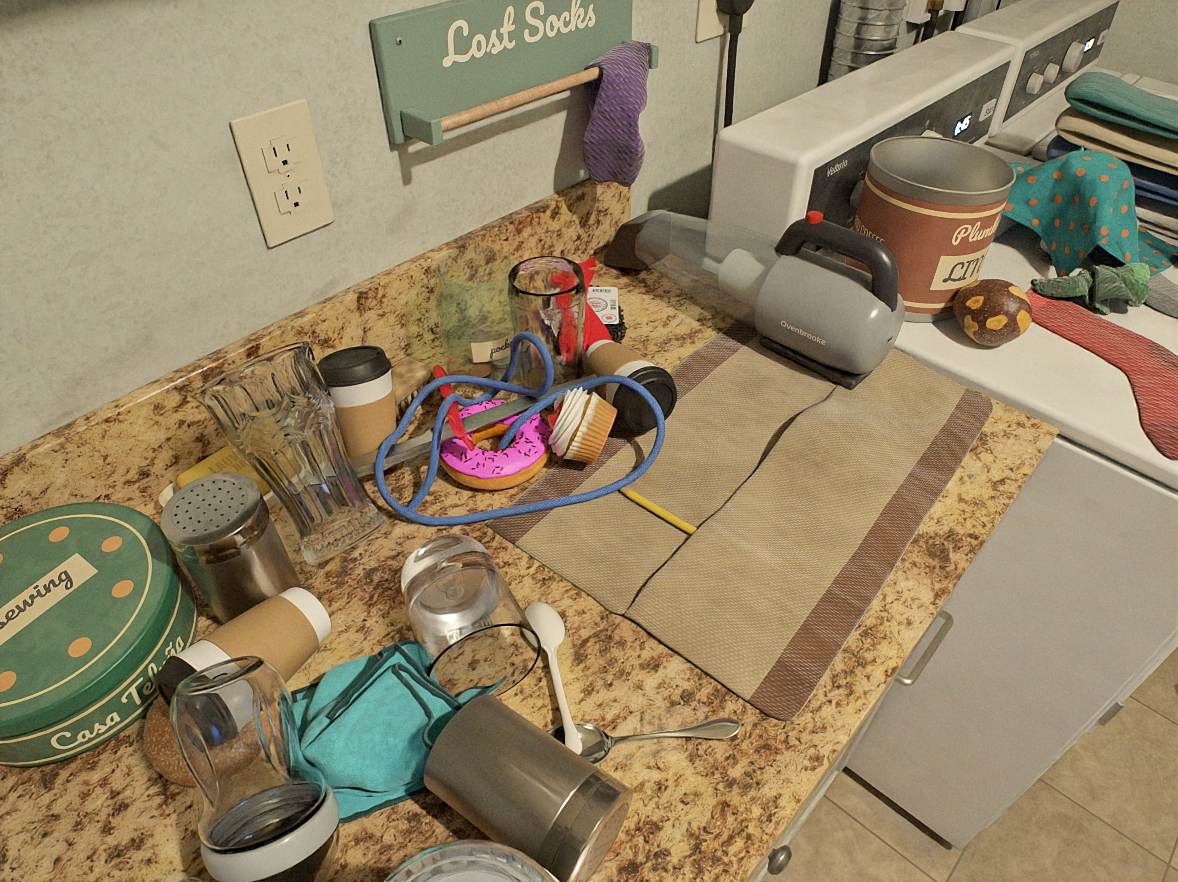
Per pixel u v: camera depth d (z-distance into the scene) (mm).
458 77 709
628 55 798
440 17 663
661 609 574
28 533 556
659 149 1014
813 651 549
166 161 564
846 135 863
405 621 577
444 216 797
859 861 1274
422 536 639
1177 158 982
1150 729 1434
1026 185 925
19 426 573
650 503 655
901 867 1264
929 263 816
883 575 601
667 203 1088
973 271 836
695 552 613
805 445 690
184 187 584
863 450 684
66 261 544
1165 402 756
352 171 690
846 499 654
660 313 886
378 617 579
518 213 862
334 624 574
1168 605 765
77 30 479
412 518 641
